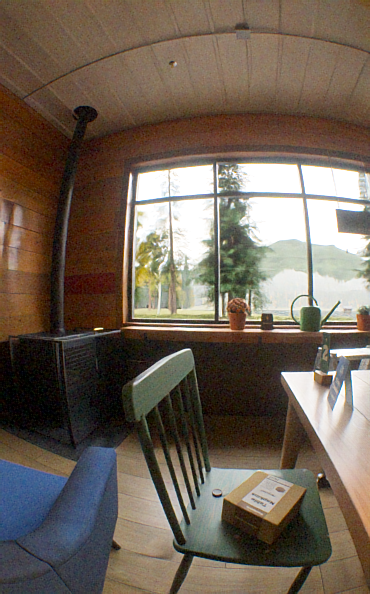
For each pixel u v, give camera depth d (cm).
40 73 109.7
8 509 37.8
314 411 55.1
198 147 209.4
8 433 139.0
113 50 107.0
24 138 160.3
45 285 229.6
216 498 57.0
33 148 176.8
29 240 200.4
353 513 20.0
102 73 133.1
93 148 234.9
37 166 190.1
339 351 130.9
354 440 37.7
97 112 189.3
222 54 118.7
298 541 35.7
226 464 134.4
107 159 230.5
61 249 188.4
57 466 116.4
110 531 46.6
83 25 70.5
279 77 136.3
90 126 211.8
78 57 105.6
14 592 8.5
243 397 207.3
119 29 84.1
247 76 143.5
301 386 76.0
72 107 172.0
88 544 28.0
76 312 240.5
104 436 163.7
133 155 223.8
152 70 138.5
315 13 50.6
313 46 87.4
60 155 220.6
